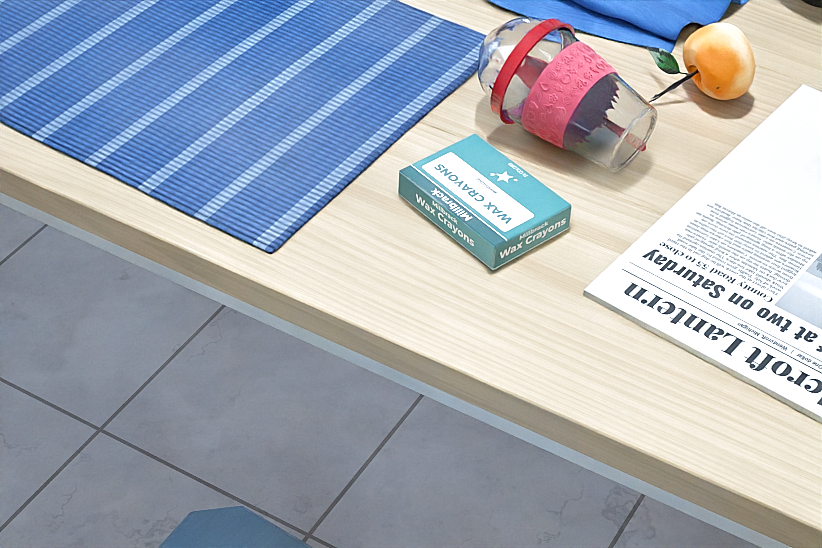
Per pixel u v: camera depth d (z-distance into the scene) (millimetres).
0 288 2090
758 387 958
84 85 1165
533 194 1057
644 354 979
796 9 1276
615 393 954
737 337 985
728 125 1157
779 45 1237
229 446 1898
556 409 942
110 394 1955
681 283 1021
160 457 1882
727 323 994
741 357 972
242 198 1074
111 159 1101
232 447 1897
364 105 1157
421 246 1048
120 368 1988
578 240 1057
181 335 2035
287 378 1984
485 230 1028
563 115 1084
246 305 1144
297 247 1043
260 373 1989
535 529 1818
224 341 2029
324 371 1995
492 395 962
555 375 963
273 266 1029
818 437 932
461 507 1839
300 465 1879
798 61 1221
